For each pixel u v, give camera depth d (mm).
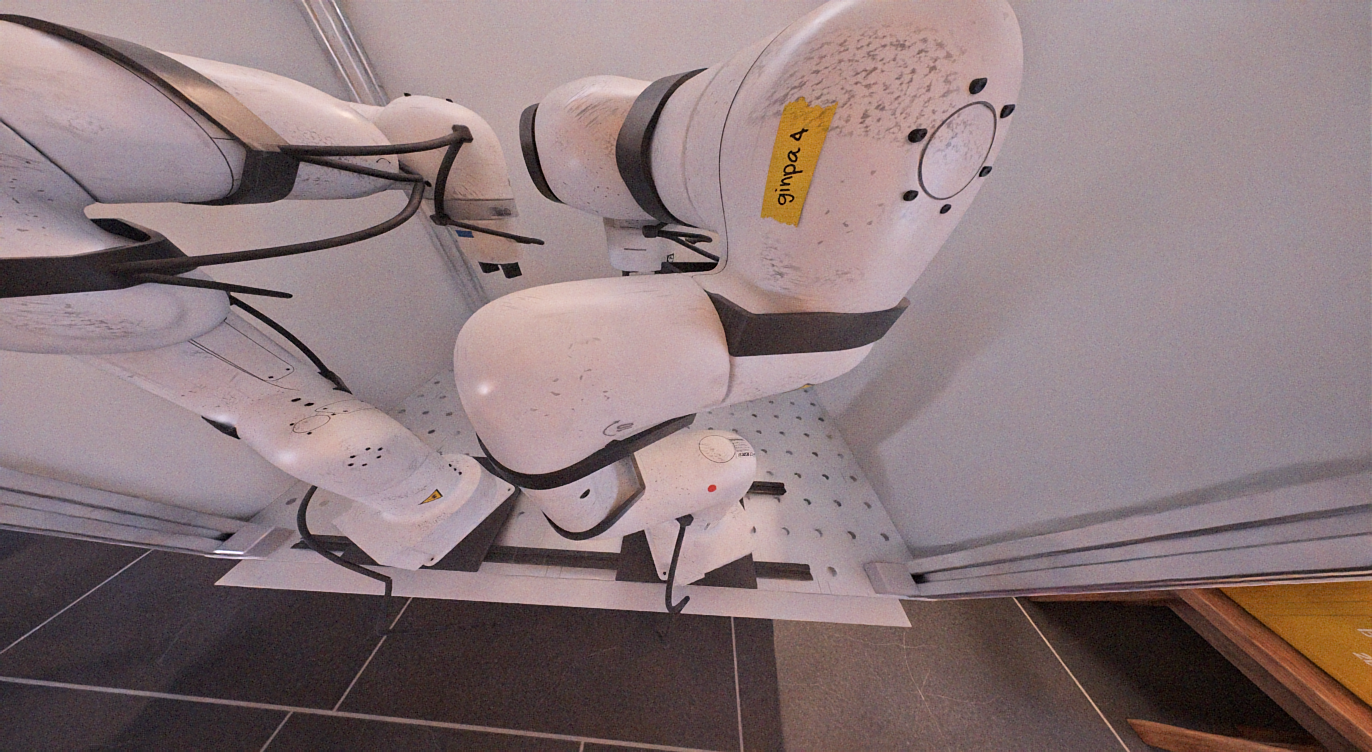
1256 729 652
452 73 472
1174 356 212
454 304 743
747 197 82
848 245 75
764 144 71
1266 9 190
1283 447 172
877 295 87
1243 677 748
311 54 423
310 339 456
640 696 672
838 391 625
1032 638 794
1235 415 187
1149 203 230
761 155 72
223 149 143
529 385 77
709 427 601
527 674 693
